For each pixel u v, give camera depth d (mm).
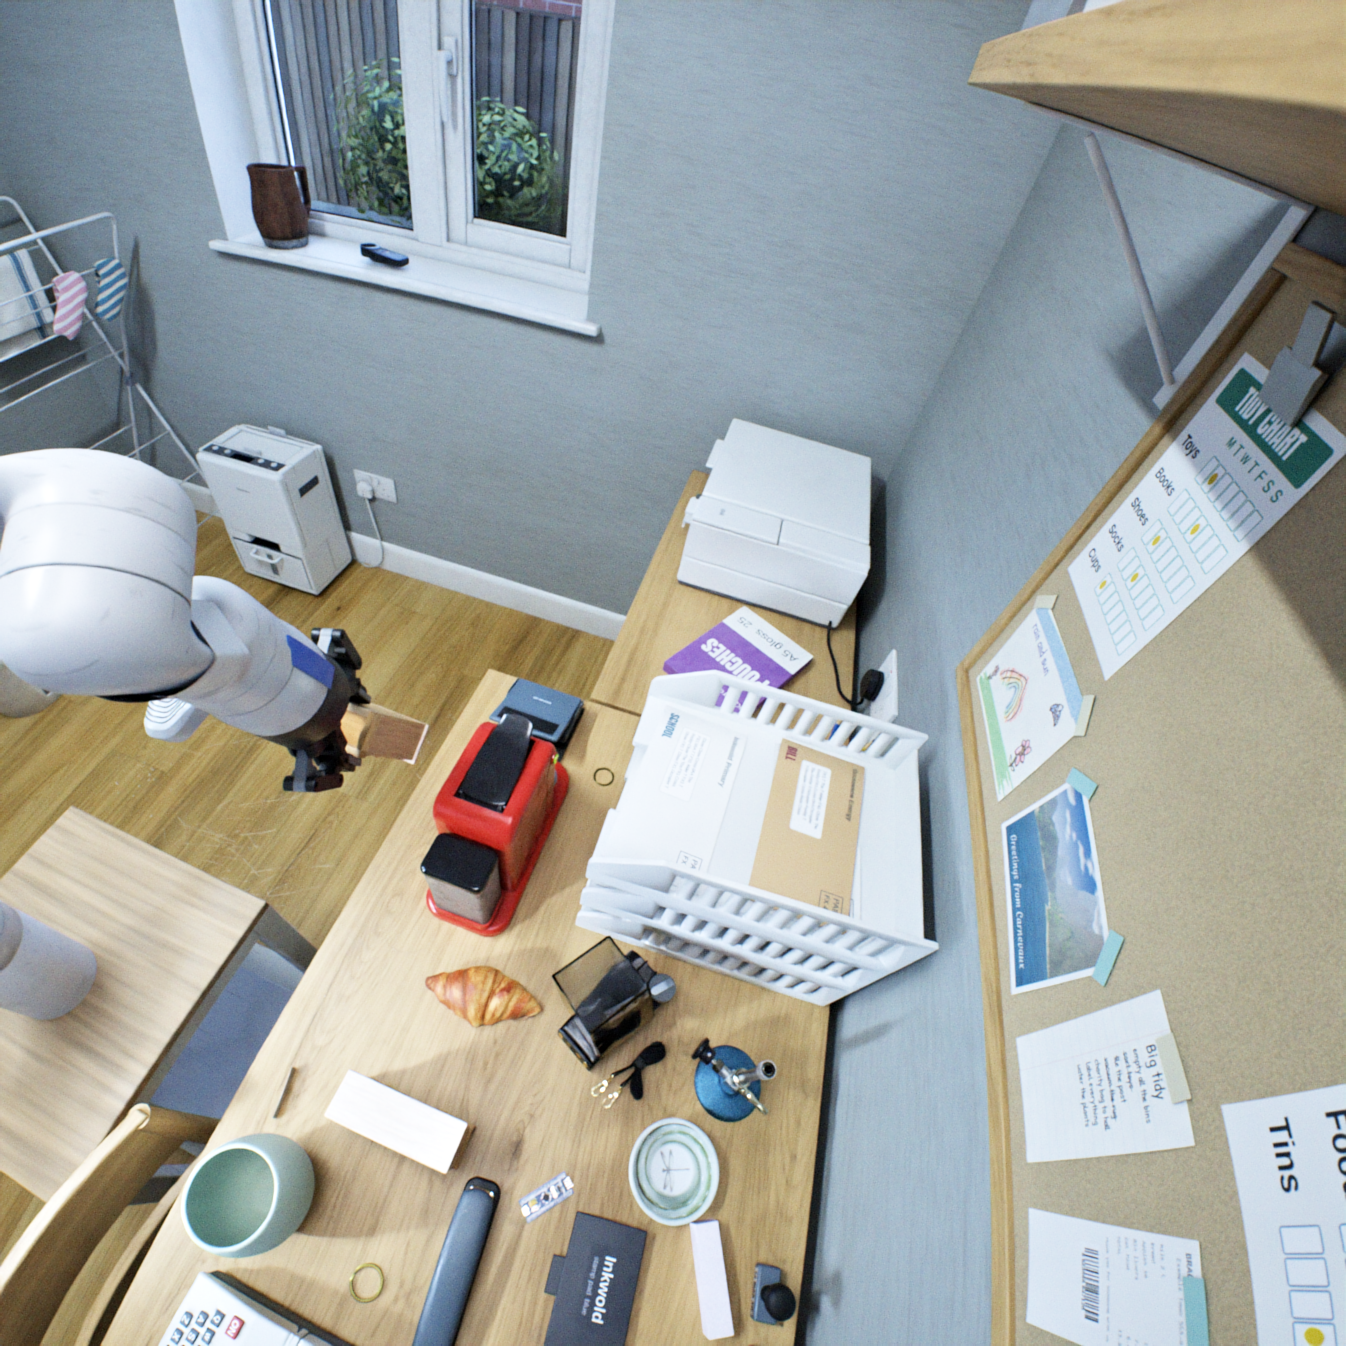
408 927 722
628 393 1455
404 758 594
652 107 1035
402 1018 656
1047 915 426
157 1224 573
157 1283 465
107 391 1907
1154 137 307
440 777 861
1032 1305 306
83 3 1069
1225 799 313
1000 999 444
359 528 2062
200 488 2126
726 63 962
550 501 1758
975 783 581
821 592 1132
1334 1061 214
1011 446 776
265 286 1488
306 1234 516
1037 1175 346
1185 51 115
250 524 1811
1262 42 89
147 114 1230
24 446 1727
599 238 1222
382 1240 524
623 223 1190
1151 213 571
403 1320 487
